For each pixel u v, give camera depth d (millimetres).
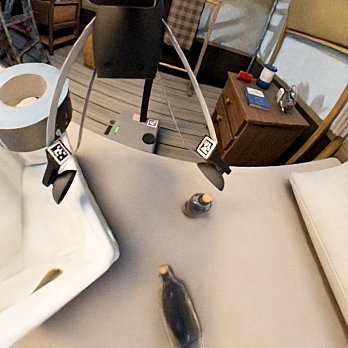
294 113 659
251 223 159
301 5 971
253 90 756
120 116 765
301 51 1002
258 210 189
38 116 93
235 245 113
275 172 301
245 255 93
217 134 981
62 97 136
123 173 212
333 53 679
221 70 1831
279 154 659
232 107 734
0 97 73
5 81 90
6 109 68
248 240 122
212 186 243
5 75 96
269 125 567
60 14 1187
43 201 74
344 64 585
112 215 123
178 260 80
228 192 233
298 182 209
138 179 213
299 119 610
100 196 145
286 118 596
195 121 1164
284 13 1364
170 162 282
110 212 126
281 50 1265
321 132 554
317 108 688
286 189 243
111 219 115
